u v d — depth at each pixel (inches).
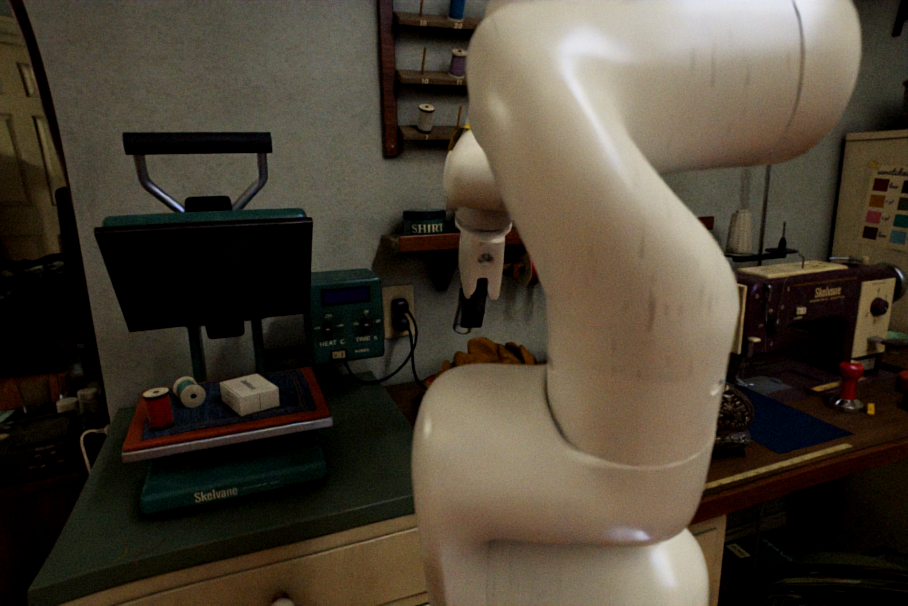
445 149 48.55
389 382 50.99
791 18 9.45
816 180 66.00
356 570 30.39
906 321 61.44
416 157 47.74
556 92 8.38
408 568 31.60
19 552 52.03
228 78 41.33
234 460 31.36
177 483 29.11
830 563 42.71
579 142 8.26
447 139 46.46
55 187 160.71
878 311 48.97
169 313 33.35
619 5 9.33
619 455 10.46
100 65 38.30
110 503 30.22
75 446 55.97
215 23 40.30
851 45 9.56
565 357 10.32
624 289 8.81
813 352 52.76
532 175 8.68
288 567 28.88
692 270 8.73
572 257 8.91
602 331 9.37
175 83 40.13
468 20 45.68
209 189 42.36
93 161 39.23
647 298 8.81
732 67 9.36
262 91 42.36
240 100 41.93
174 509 28.63
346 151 45.51
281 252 32.22
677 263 8.61
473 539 12.14
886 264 51.92
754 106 9.66
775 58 9.41
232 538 27.43
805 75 9.51
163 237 28.86
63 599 25.16
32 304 76.43
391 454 34.95
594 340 9.56
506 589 13.26
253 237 30.71
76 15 37.41
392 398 47.28
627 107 9.29
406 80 44.20
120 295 31.04
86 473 52.12
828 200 67.43
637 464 10.45
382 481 32.01
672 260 8.58
